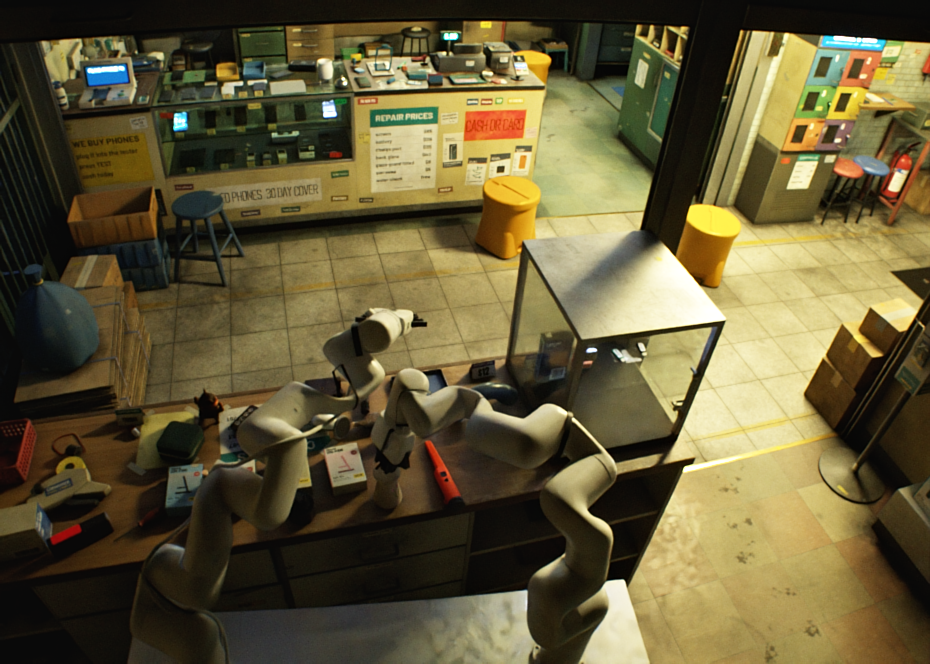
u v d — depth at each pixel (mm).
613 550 2285
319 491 1710
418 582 1927
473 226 4465
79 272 3210
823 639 2437
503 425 1225
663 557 2684
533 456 1182
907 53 4504
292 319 3615
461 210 4557
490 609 1586
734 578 2626
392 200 4308
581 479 1170
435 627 1540
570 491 1148
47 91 3170
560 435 1220
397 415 1433
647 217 1946
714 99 1702
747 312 4001
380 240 4254
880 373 2971
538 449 1184
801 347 3790
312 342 3490
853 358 3119
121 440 1769
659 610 2503
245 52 5784
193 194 3677
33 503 1479
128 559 1506
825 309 4103
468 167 4304
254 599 1754
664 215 1909
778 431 3268
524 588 2434
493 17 1410
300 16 1296
